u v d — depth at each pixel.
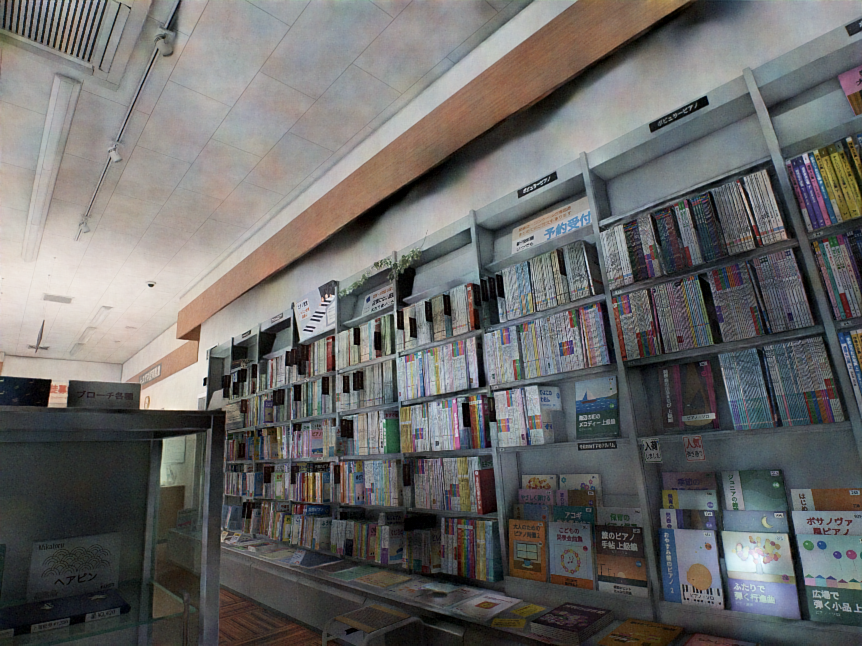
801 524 1.607
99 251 5.496
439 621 2.251
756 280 1.811
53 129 3.340
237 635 2.972
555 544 2.242
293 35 2.826
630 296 2.130
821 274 1.614
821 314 1.609
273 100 3.351
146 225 4.981
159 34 2.618
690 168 2.228
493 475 2.597
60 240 5.147
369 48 2.967
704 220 1.938
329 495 3.624
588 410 2.303
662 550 1.891
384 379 3.358
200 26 2.704
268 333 5.210
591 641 1.747
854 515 1.506
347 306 4.089
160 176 4.140
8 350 9.745
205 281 6.449
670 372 2.068
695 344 1.894
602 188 2.496
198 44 2.826
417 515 2.986
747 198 1.885
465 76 3.052
